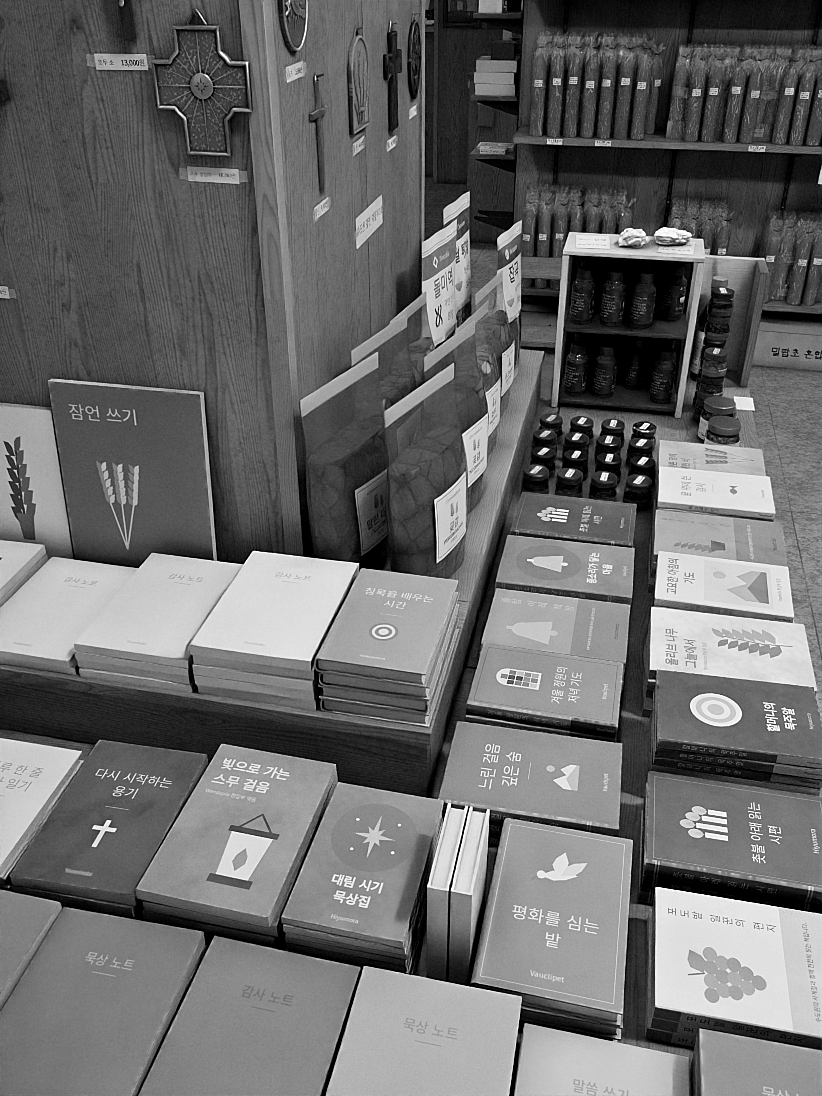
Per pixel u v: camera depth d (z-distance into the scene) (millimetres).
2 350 1301
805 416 3498
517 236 1916
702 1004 898
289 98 1124
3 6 1070
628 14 3648
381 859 991
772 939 956
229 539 1382
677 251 1971
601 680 1253
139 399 1278
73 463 1344
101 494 1356
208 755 1229
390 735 1137
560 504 1661
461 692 1352
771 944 951
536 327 3713
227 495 1343
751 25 3579
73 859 1008
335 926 924
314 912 937
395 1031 857
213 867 986
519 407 1893
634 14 3642
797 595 2553
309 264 1260
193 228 1154
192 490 1321
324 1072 833
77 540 1399
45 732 1275
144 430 1297
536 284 4002
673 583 1423
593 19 3679
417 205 1837
